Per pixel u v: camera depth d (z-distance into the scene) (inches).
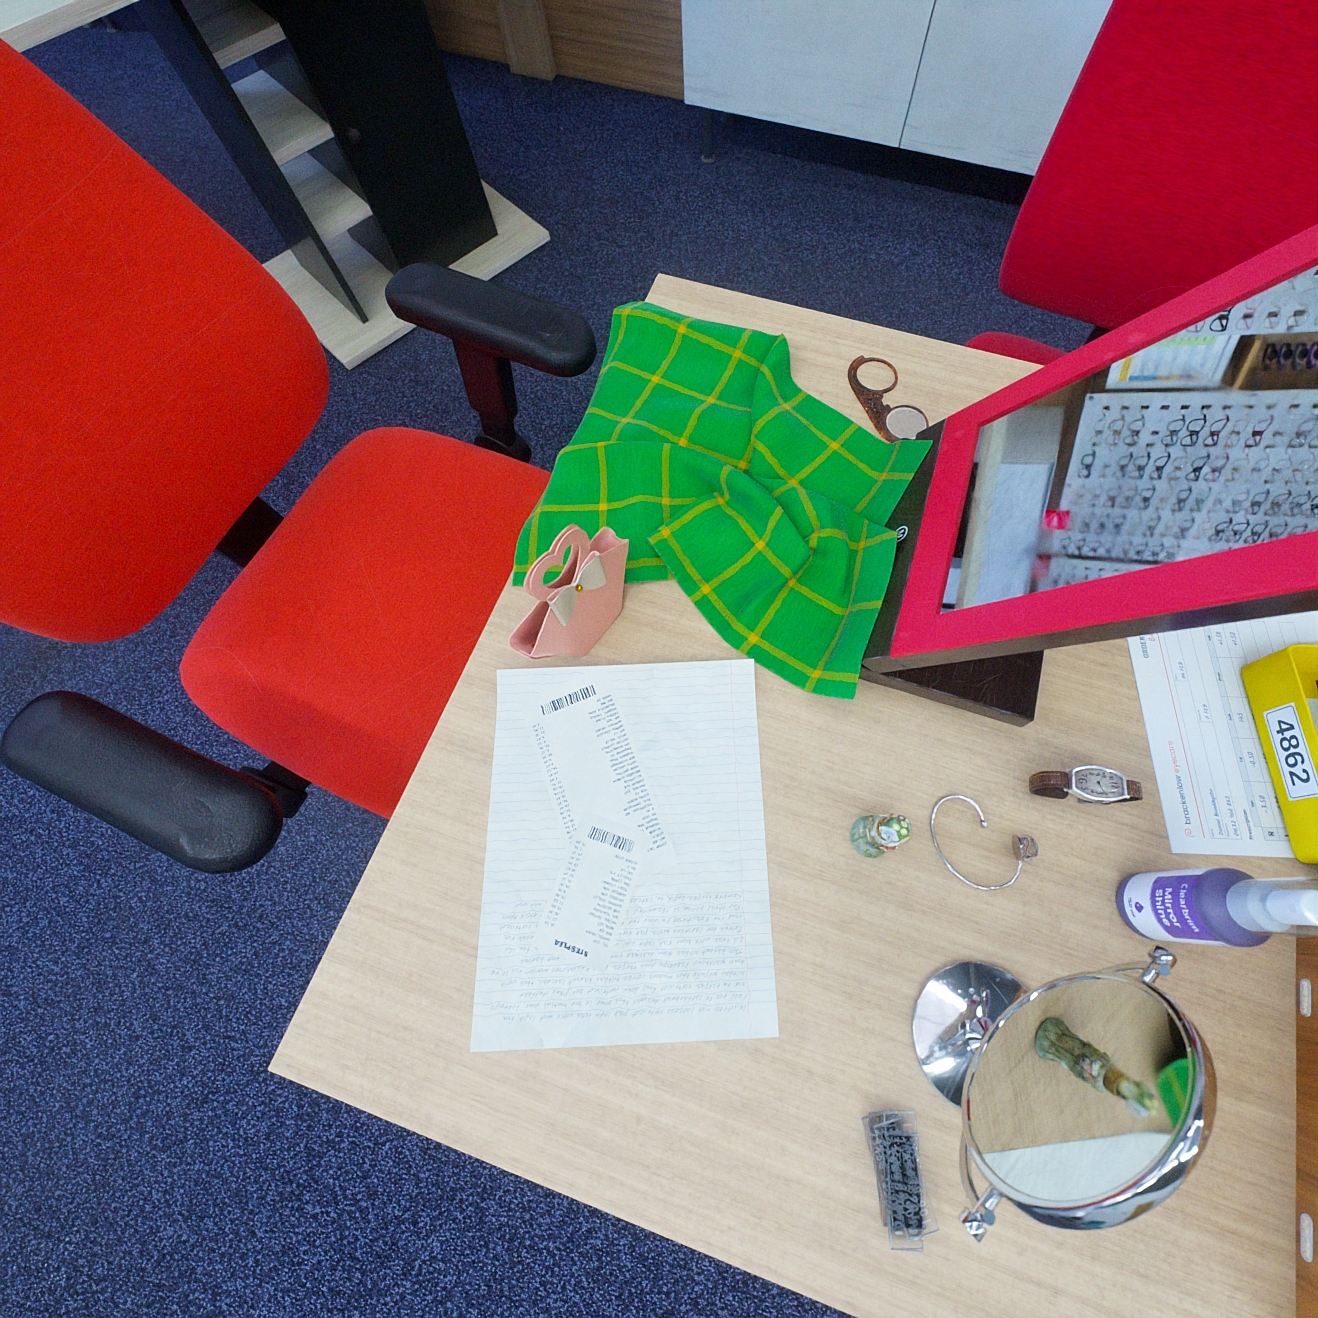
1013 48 55.26
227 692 28.84
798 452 23.67
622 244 68.87
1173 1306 15.22
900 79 59.68
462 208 63.10
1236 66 27.45
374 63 50.50
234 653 29.40
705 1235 15.71
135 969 43.86
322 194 57.60
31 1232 38.75
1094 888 18.54
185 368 25.15
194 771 19.65
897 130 63.39
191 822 19.13
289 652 29.37
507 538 31.49
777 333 26.13
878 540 21.14
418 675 29.00
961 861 18.81
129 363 23.64
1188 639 21.28
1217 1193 15.99
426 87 54.11
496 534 31.57
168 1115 40.86
